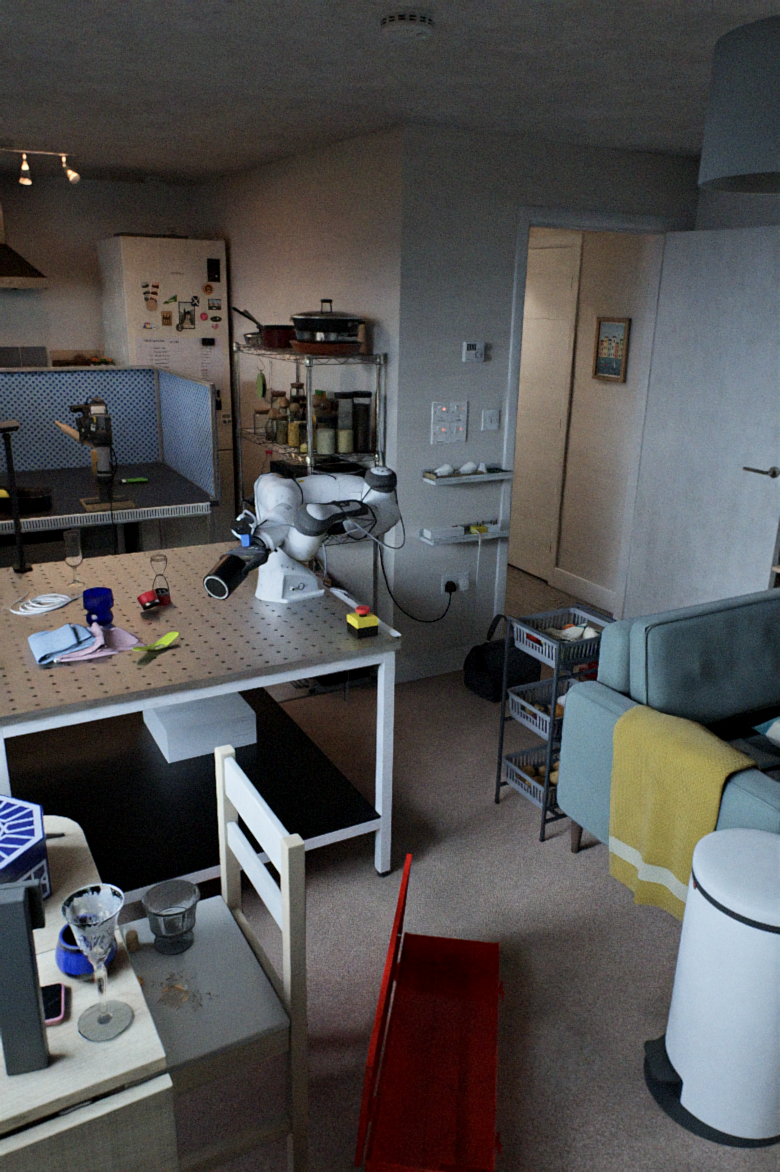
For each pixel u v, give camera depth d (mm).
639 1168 1831
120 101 3062
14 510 2956
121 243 4812
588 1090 2009
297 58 2445
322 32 2194
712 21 2041
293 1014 1625
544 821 2894
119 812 2630
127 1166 1168
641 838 2452
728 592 4076
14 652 2347
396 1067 2056
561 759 2772
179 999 1659
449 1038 2139
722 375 3937
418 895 2647
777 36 1218
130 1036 1207
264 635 2499
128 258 4849
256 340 4086
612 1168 1830
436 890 2671
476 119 3244
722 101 1315
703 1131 1905
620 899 2648
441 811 3079
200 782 2799
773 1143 1886
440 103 2984
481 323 3756
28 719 2031
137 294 4926
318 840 2558
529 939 2476
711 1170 1830
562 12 1999
